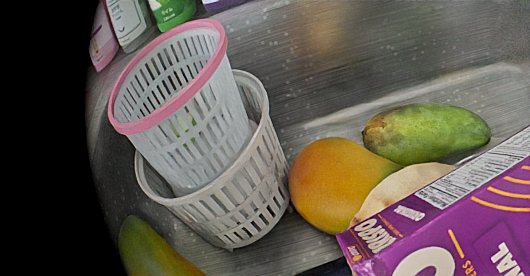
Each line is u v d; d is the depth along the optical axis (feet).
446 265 0.652
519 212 0.734
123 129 0.589
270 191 1.046
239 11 1.164
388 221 0.741
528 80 1.732
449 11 1.512
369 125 1.304
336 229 1.000
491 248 0.708
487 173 0.774
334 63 1.430
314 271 1.032
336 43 1.383
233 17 1.137
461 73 1.717
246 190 0.917
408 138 1.269
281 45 1.283
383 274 0.595
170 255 0.717
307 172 1.055
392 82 1.602
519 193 0.736
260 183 0.972
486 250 0.702
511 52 1.744
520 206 0.735
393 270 0.605
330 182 1.016
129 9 0.922
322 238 1.155
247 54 1.236
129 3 0.911
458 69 1.703
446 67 1.675
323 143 1.146
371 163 1.058
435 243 0.648
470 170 0.836
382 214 0.784
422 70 1.634
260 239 1.128
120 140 0.889
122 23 0.916
